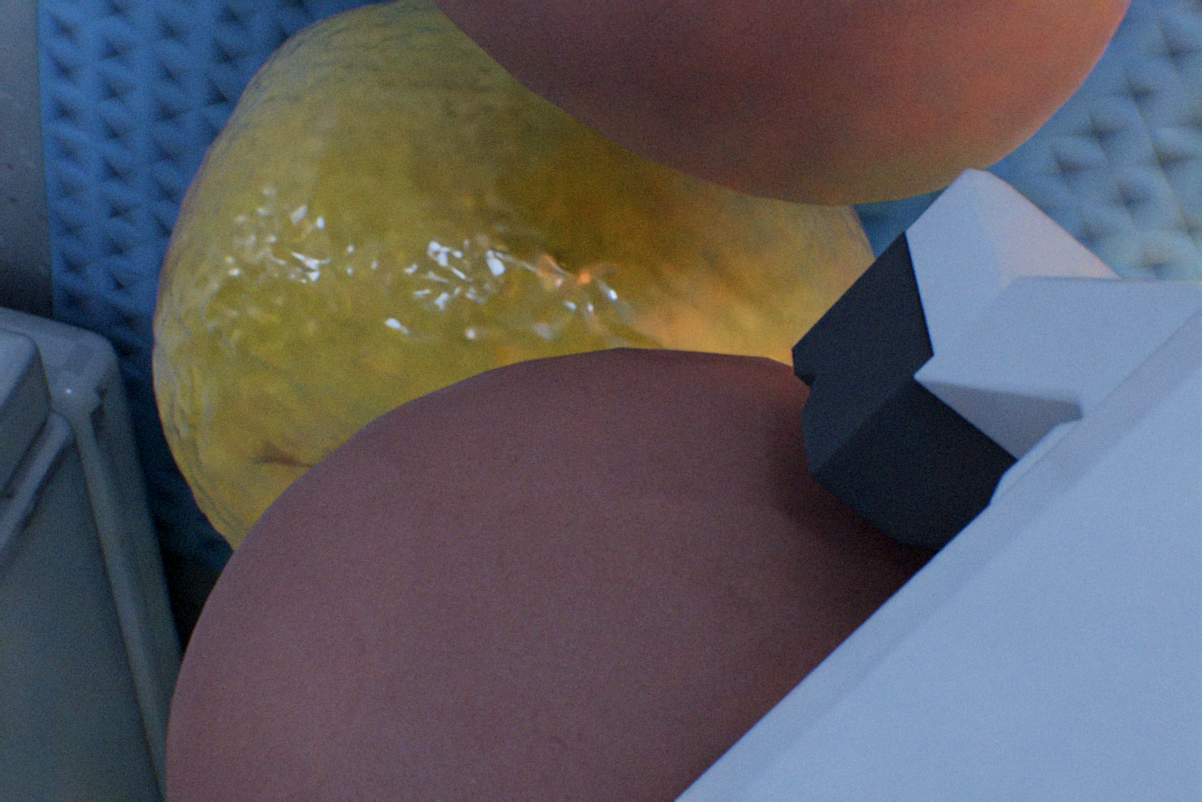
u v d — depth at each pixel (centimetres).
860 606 16.4
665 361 17.9
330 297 24.3
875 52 19.0
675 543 16.3
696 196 24.4
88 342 32.5
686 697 15.9
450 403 17.6
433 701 16.0
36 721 32.9
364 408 24.6
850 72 19.1
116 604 34.9
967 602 11.5
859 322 16.3
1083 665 10.6
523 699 15.9
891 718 11.5
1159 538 10.7
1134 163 26.6
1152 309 13.4
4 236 33.6
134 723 36.0
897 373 15.5
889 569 16.6
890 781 11.2
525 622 16.1
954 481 15.7
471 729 15.9
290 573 16.9
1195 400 11.1
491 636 16.1
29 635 32.1
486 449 16.9
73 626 33.3
